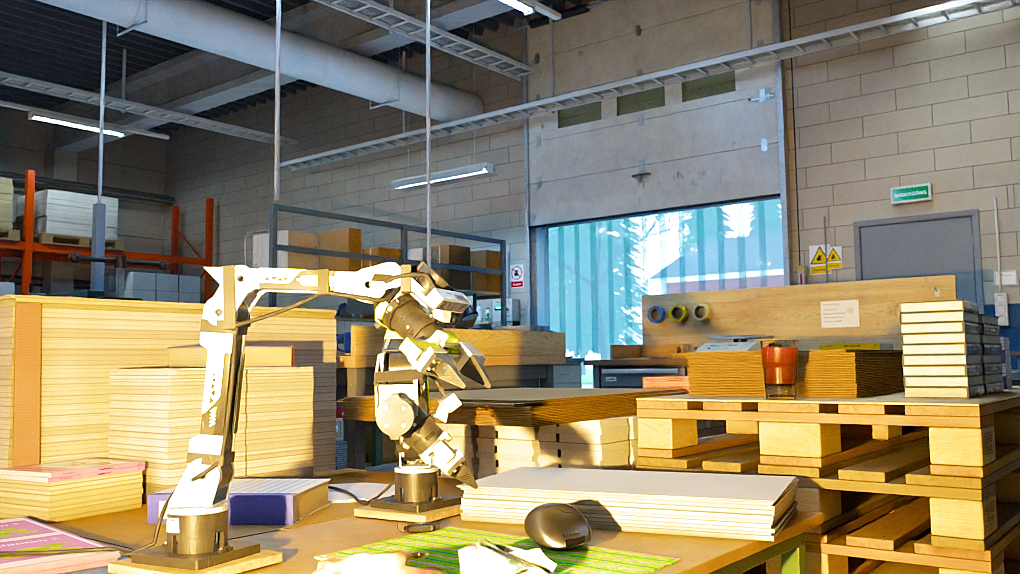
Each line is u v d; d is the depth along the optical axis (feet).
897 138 26.205
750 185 28.690
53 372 7.150
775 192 28.152
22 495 6.205
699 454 7.538
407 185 34.063
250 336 8.647
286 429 7.659
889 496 7.770
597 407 8.052
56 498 6.110
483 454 8.687
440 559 4.780
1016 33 24.394
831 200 27.308
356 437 9.728
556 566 4.581
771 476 6.270
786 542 5.825
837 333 16.466
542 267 34.531
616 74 32.150
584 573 4.421
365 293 4.648
